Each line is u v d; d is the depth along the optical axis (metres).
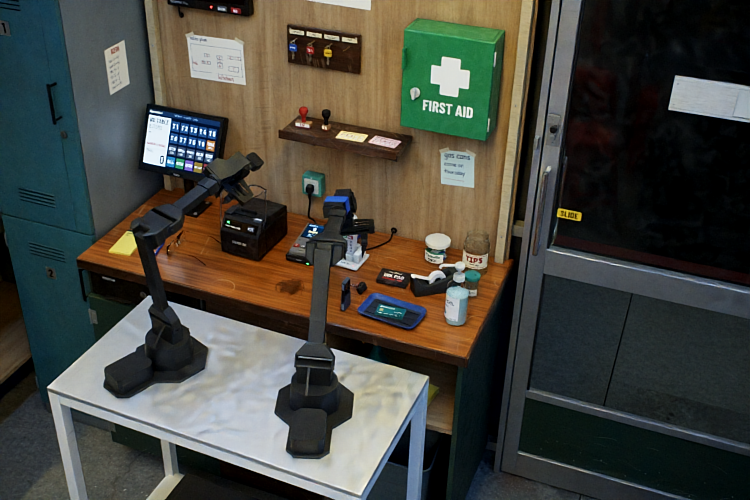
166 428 2.359
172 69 3.154
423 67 2.671
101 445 3.530
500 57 2.660
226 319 2.756
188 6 2.968
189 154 3.109
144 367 2.477
